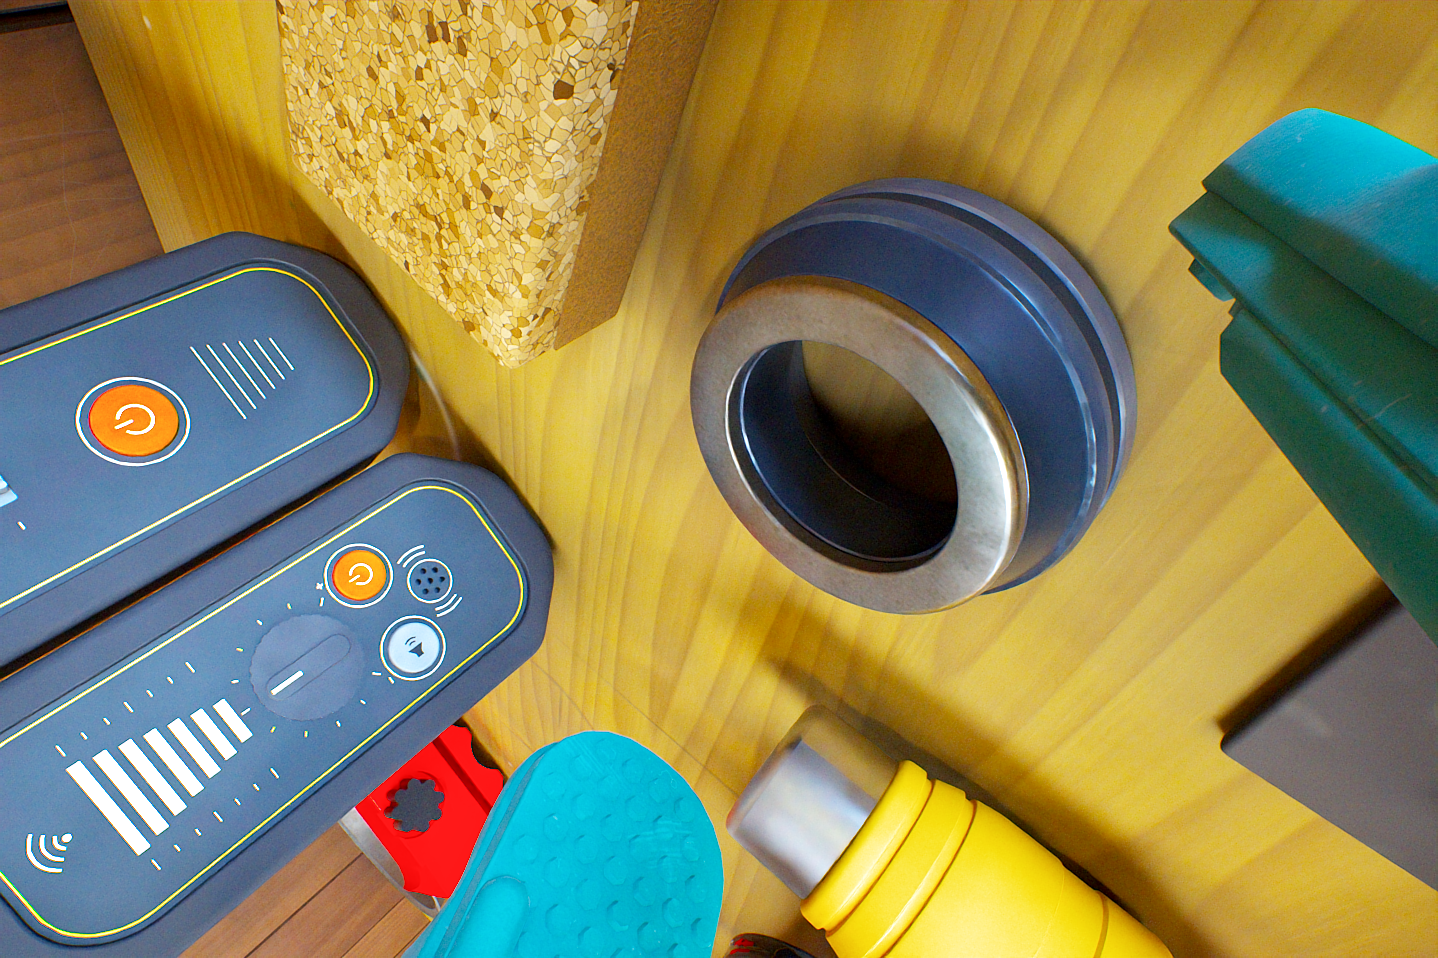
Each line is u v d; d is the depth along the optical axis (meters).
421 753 0.381
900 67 0.111
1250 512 0.112
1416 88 0.082
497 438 0.233
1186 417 0.111
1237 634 0.122
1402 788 0.115
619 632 0.247
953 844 0.155
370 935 0.903
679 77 0.126
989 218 0.106
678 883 0.101
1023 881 0.152
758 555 0.185
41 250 0.296
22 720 0.173
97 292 0.196
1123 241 0.104
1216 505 0.114
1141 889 0.163
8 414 0.184
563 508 0.230
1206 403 0.108
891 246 0.105
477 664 0.221
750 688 0.216
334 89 0.142
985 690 0.161
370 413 0.222
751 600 0.195
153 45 0.241
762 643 0.202
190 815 0.183
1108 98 0.098
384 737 0.205
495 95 0.118
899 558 0.124
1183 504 0.117
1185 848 0.150
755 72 0.124
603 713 0.286
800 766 0.162
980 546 0.109
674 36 0.117
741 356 0.118
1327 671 0.113
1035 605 0.143
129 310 0.200
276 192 0.240
